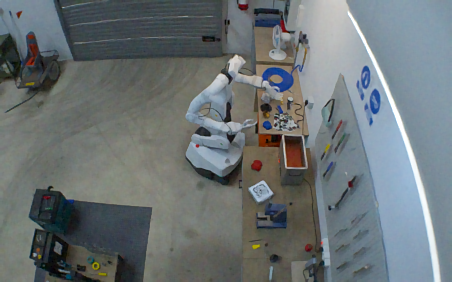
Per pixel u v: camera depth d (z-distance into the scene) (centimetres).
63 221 301.1
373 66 140.5
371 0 83.4
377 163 136.7
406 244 102.0
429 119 57.4
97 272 251.0
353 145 163.5
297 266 205.5
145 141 379.0
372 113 142.7
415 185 100.9
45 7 389.5
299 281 198.8
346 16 173.4
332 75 207.9
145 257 292.1
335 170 192.8
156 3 400.6
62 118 401.0
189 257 294.6
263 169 256.1
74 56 470.7
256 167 253.4
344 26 178.5
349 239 159.5
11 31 415.8
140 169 354.7
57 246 241.5
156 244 301.5
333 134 188.7
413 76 63.7
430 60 55.2
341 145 183.2
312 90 264.0
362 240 141.7
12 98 429.4
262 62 338.6
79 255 259.2
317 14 239.7
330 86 213.0
